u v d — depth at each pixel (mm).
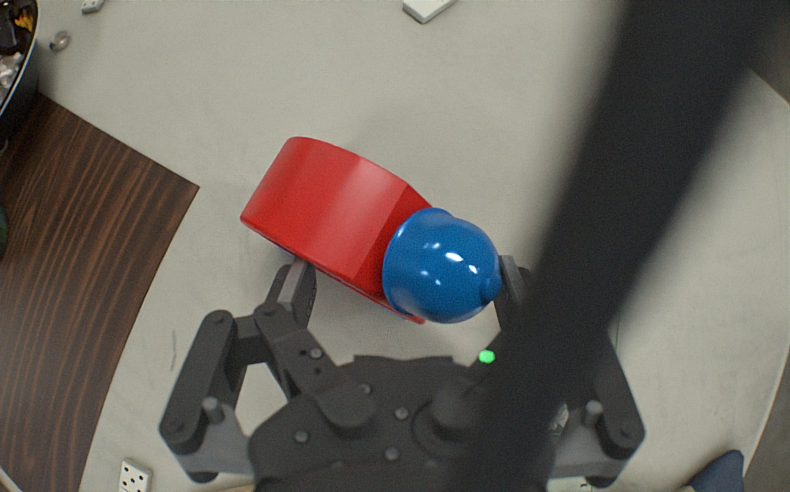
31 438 241
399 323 277
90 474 241
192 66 312
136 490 234
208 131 301
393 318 278
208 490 247
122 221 284
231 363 145
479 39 322
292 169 187
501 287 173
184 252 282
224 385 127
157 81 309
